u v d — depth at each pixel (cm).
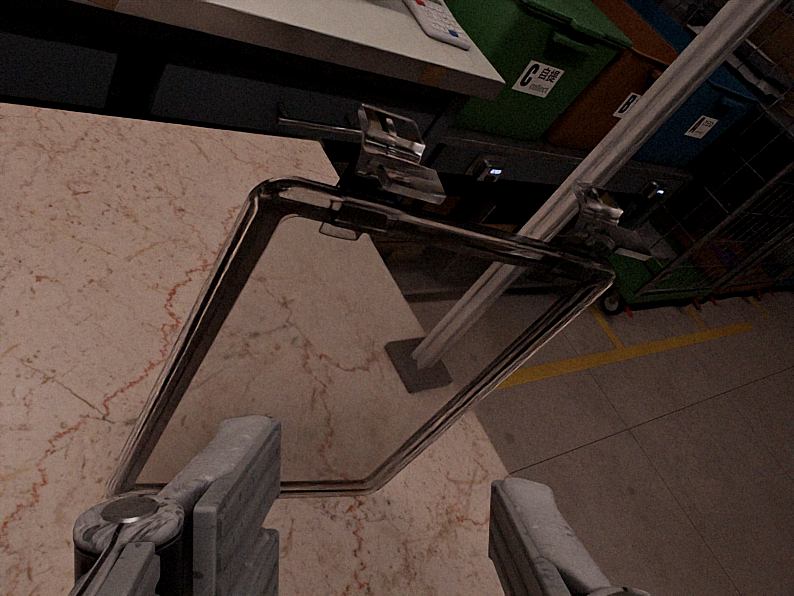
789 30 234.0
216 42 83.8
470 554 55.0
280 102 95.7
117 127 67.1
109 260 55.5
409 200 165.8
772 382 296.8
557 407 200.0
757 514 218.9
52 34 72.4
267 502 12.8
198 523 9.5
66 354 47.9
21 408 43.7
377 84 103.1
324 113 101.7
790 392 300.0
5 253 50.8
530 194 214.9
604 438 202.1
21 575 37.6
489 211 175.7
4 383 44.2
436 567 52.4
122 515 8.8
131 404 48.0
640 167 190.5
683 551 186.4
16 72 74.1
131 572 7.6
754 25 41.5
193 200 65.8
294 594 45.1
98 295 52.7
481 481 61.1
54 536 39.8
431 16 107.8
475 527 57.2
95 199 59.2
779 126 204.7
